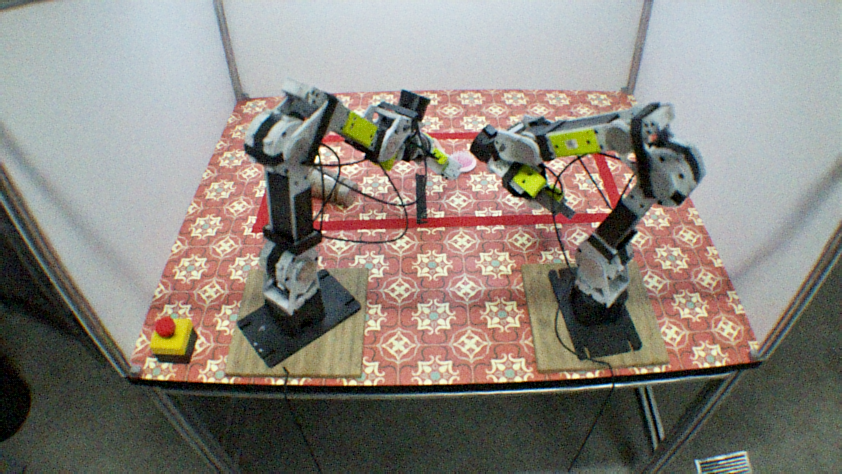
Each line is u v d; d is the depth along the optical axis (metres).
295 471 1.549
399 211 1.248
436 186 1.309
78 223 0.811
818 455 1.466
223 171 1.373
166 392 0.992
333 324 0.996
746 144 0.994
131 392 1.728
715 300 1.040
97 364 1.804
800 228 0.822
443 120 1.513
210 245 1.182
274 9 1.434
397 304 1.059
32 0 0.433
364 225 1.217
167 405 1.032
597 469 1.528
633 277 1.072
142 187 1.041
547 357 0.947
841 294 1.948
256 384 0.937
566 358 0.944
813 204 0.782
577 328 0.977
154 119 1.088
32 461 1.505
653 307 1.035
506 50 1.539
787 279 0.863
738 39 0.979
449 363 0.962
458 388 0.946
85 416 1.647
